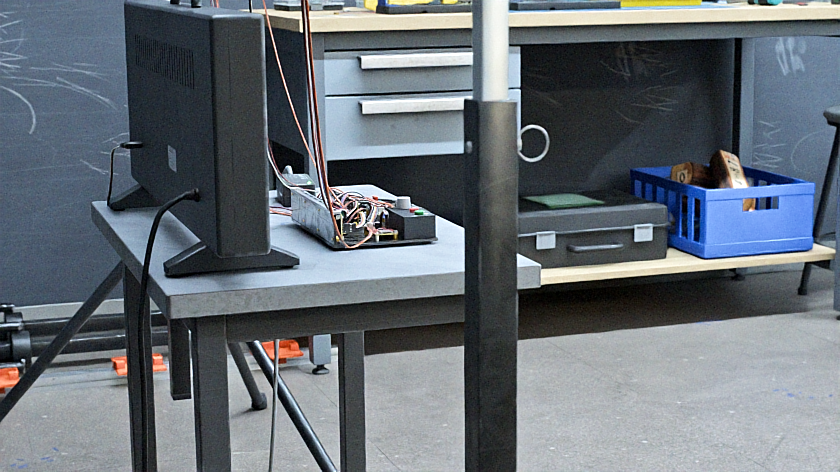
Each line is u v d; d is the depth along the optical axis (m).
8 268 3.562
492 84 1.103
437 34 3.212
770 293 3.982
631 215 3.585
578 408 2.994
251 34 1.474
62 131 3.549
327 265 1.615
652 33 3.375
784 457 2.689
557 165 3.977
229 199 1.495
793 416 2.925
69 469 2.665
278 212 1.940
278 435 2.845
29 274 3.581
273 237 1.779
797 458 2.682
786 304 3.855
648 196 3.982
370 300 1.550
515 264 1.127
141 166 1.958
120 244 1.783
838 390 3.095
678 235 3.732
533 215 3.510
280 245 1.730
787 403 3.010
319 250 1.698
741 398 3.048
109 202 1.978
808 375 3.207
